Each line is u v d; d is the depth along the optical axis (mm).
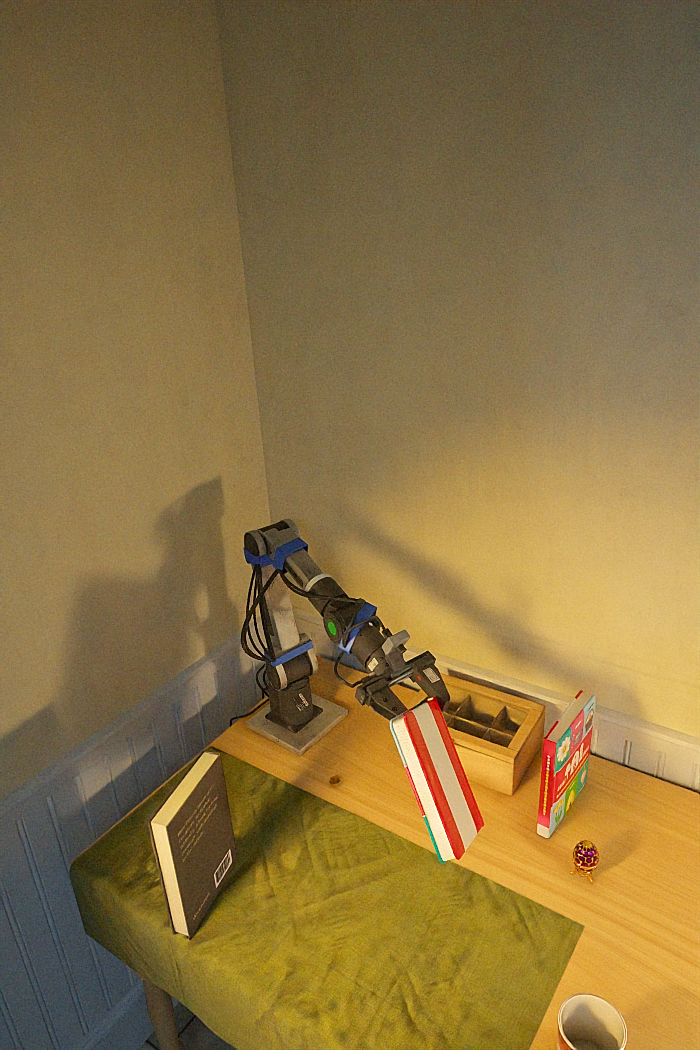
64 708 1397
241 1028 1142
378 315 1418
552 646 1478
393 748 1522
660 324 1145
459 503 1474
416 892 1215
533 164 1161
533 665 1521
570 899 1190
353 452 1576
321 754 1517
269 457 1721
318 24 1271
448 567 1549
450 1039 1006
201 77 1373
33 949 1443
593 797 1377
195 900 1160
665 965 1084
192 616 1637
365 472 1578
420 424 1457
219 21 1374
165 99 1318
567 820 1332
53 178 1175
